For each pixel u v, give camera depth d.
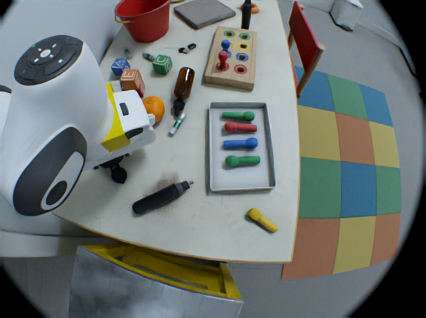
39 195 0.137
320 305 0.649
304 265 0.754
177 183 0.401
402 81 1.112
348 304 0.607
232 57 0.498
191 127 0.466
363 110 1.022
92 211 0.408
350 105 1.041
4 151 0.119
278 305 0.693
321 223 0.821
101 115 0.207
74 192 0.427
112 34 0.646
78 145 0.174
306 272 0.738
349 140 0.960
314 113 1.035
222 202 0.402
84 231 0.610
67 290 0.752
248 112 0.442
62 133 0.155
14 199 0.123
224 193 0.408
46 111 0.133
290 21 0.688
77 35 0.464
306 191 0.888
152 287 0.347
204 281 0.599
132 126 0.274
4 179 0.118
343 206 0.834
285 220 0.377
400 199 0.776
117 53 0.580
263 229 0.375
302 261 0.764
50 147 0.145
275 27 0.584
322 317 0.613
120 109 0.276
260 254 0.356
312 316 0.630
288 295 0.708
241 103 0.461
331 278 0.703
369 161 0.900
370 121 0.990
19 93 0.115
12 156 0.121
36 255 0.346
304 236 0.809
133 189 0.423
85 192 0.425
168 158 0.443
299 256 0.775
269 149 0.432
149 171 0.435
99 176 0.438
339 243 0.766
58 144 0.151
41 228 0.397
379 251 0.690
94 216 0.404
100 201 0.416
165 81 0.519
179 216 0.397
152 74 0.532
